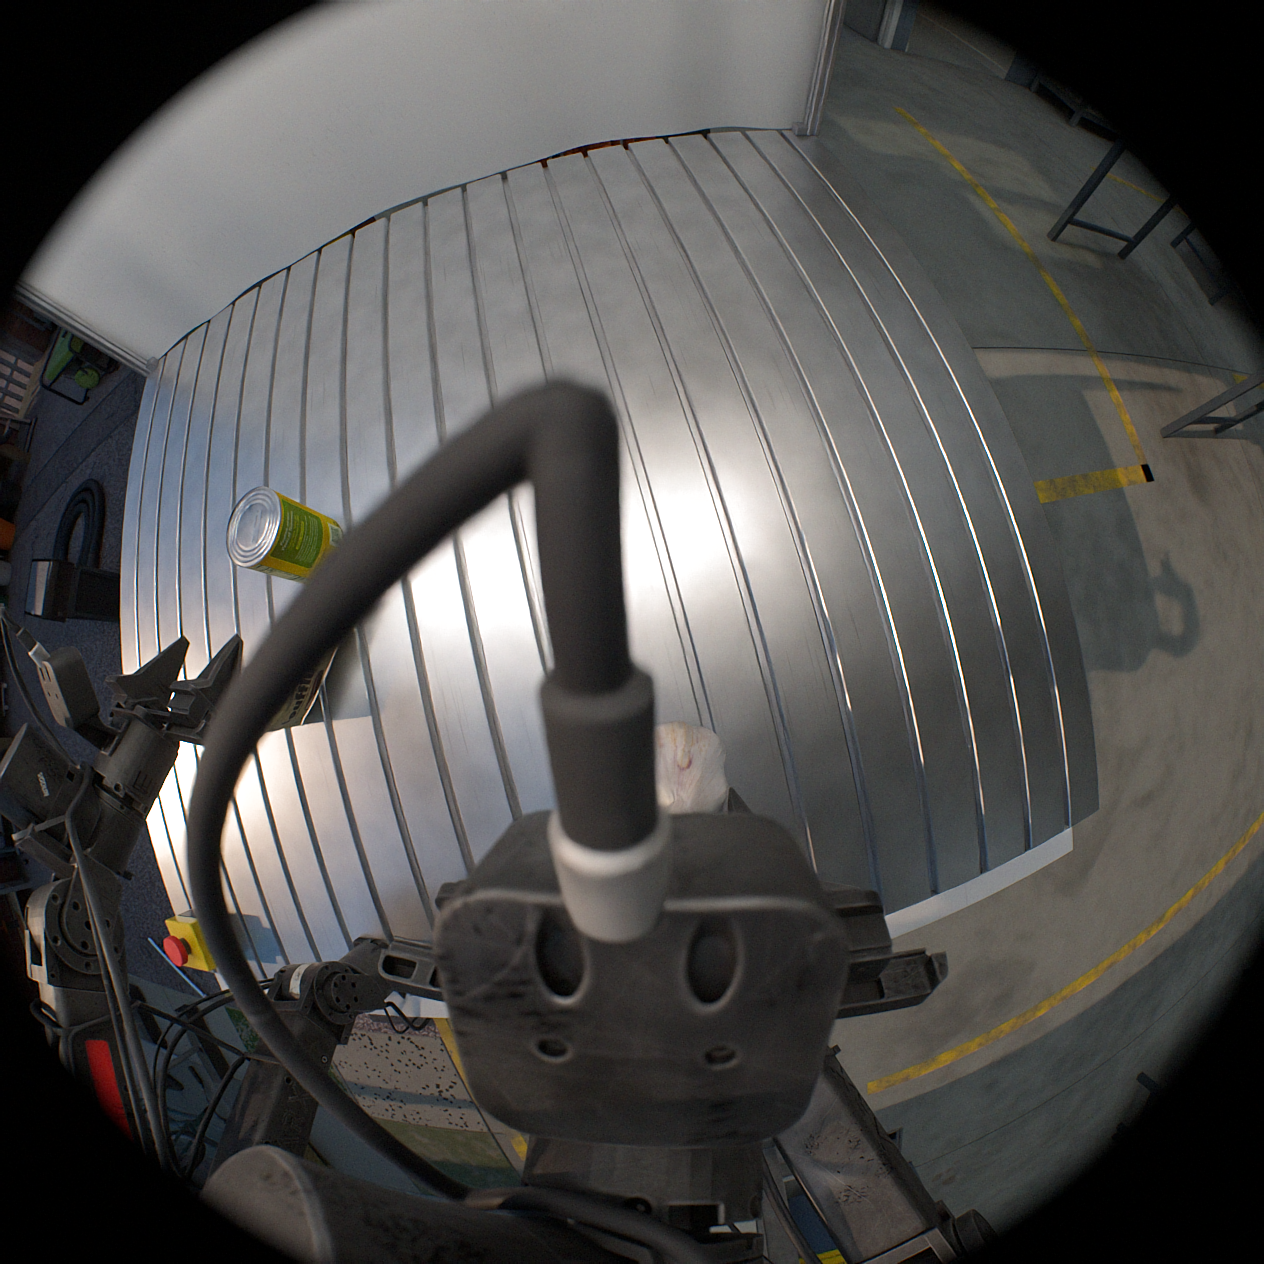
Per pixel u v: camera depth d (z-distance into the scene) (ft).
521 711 1.396
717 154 1.580
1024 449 4.055
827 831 1.296
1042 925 3.606
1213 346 3.774
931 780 1.280
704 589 1.382
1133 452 3.903
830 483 1.377
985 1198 2.987
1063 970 3.491
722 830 0.203
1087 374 4.032
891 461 1.395
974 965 3.657
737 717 1.346
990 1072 3.433
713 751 0.622
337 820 1.417
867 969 0.346
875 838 1.281
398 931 1.370
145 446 1.677
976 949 3.676
